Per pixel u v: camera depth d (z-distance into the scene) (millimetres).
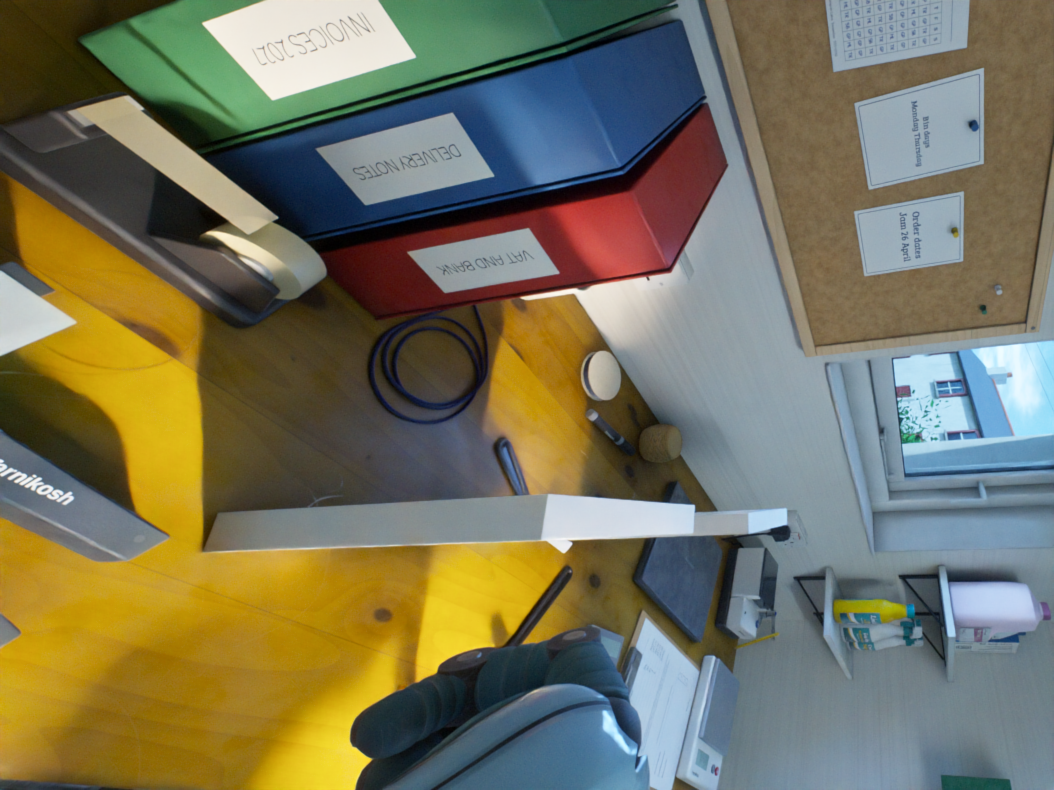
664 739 879
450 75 347
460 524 296
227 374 357
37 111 287
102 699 288
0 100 275
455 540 293
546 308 695
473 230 382
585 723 74
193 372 339
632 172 384
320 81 310
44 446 278
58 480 262
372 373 452
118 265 311
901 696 1579
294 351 398
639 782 78
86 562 288
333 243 426
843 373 1037
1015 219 611
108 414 301
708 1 468
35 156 273
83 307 296
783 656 1746
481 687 102
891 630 1452
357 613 423
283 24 288
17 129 262
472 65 298
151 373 320
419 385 499
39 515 255
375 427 453
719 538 1230
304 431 399
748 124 547
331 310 427
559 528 296
